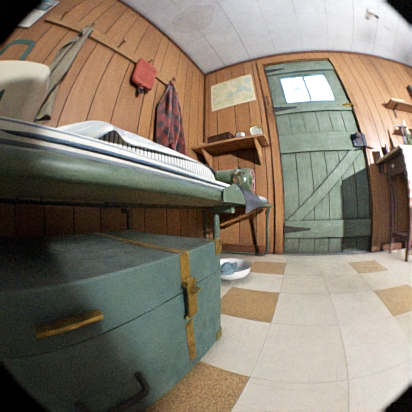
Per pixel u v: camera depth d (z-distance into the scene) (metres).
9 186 0.131
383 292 0.357
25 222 0.344
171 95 0.989
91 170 0.119
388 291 0.344
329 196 1.100
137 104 0.877
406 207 0.702
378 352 0.125
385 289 0.368
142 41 0.778
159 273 0.210
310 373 0.178
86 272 0.134
